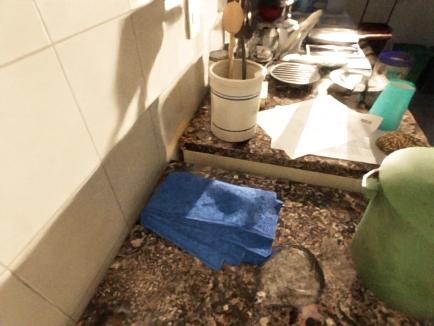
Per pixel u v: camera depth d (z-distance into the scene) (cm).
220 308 35.6
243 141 61.6
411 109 251.4
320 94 80.8
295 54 119.3
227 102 54.2
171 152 58.8
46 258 27.0
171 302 36.1
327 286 38.1
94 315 34.8
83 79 27.8
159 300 36.3
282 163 58.5
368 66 100.9
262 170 61.7
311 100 77.2
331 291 37.5
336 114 71.4
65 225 29.0
